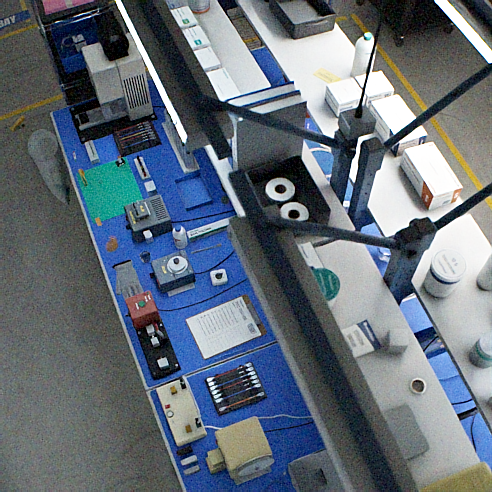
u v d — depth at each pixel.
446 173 2.082
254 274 1.377
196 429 2.459
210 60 2.190
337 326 1.336
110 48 2.603
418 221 1.728
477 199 1.679
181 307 2.685
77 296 3.698
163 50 1.609
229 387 2.565
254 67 2.283
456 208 1.712
